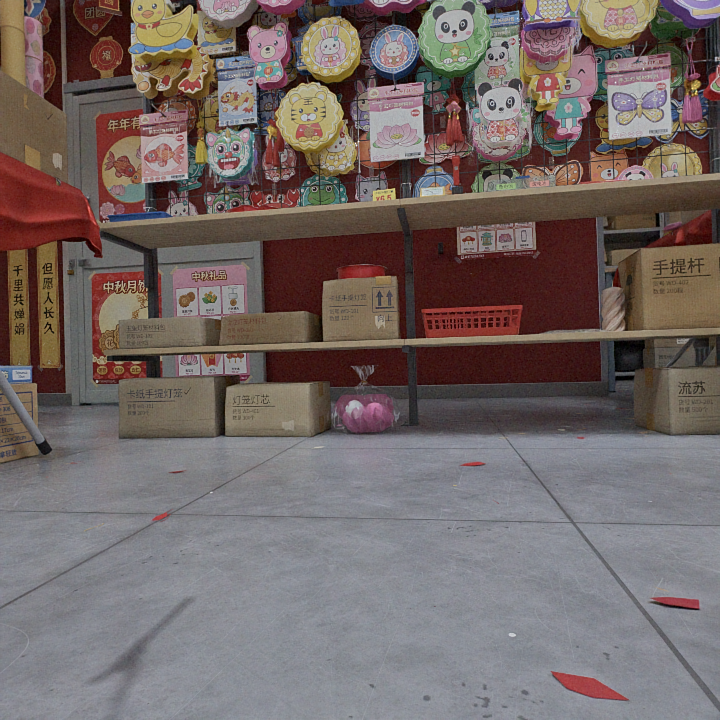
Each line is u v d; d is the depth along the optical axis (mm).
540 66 1623
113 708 336
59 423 2245
